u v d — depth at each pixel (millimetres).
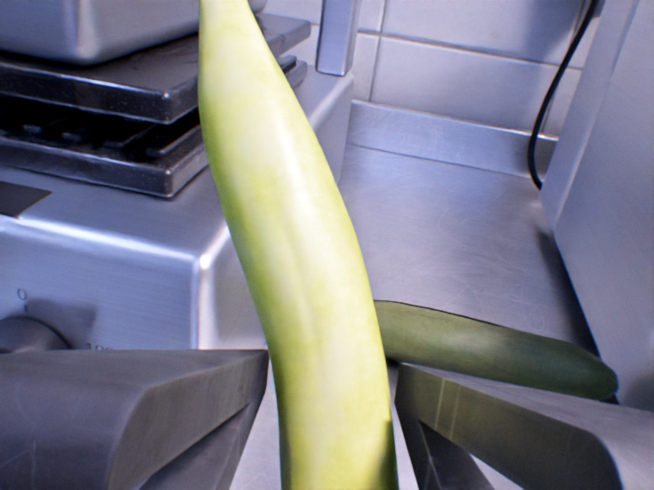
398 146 624
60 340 192
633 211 309
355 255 110
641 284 282
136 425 50
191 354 88
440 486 93
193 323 180
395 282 387
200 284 173
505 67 594
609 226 338
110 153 202
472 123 598
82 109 191
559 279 422
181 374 65
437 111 628
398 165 595
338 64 412
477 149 609
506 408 72
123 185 201
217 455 94
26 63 191
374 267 401
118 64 206
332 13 396
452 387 91
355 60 618
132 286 177
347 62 412
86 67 197
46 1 178
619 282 308
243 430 104
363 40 606
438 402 97
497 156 609
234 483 232
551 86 564
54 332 193
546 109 575
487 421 77
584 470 54
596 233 357
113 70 198
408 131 613
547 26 568
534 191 581
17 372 51
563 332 361
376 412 104
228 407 88
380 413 105
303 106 334
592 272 350
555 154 490
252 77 111
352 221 462
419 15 585
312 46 619
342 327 103
